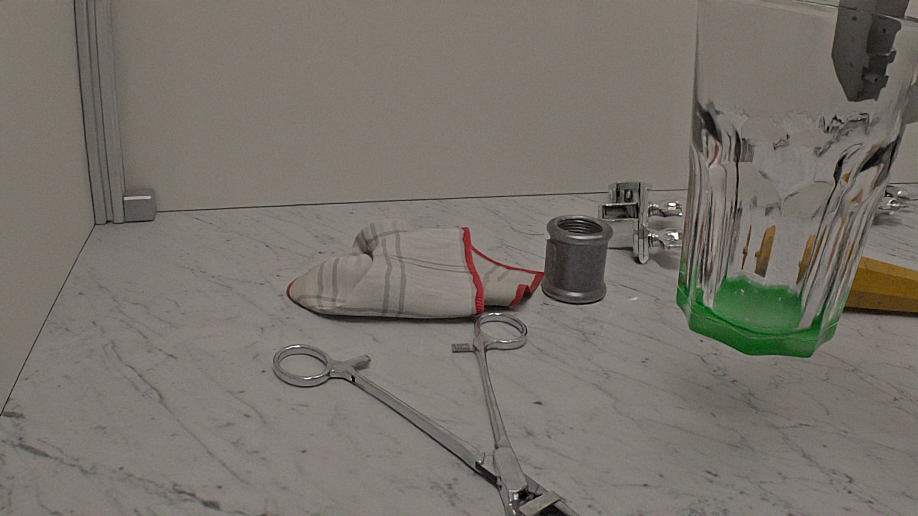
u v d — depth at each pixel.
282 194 0.532
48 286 0.371
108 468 0.263
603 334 0.380
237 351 0.348
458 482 0.271
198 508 0.248
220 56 0.488
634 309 0.407
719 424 0.308
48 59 0.381
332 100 0.517
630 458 0.286
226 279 0.420
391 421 0.304
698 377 0.343
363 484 0.267
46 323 0.360
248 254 0.454
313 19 0.494
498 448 0.277
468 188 0.565
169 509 0.246
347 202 0.547
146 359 0.336
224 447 0.281
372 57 0.513
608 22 0.544
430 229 0.427
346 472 0.273
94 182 0.477
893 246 0.512
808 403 0.323
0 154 0.305
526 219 0.531
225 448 0.281
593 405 0.320
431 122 0.540
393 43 0.513
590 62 0.552
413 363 0.347
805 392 0.332
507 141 0.559
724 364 0.355
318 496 0.259
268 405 0.310
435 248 0.417
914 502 0.257
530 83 0.547
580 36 0.543
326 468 0.274
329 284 0.393
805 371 0.349
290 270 0.435
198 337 0.358
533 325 0.386
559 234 0.400
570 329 0.383
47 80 0.380
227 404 0.308
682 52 0.567
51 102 0.388
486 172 0.564
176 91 0.489
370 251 0.440
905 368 0.352
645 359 0.358
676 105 0.582
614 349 0.366
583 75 0.555
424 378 0.336
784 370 0.350
